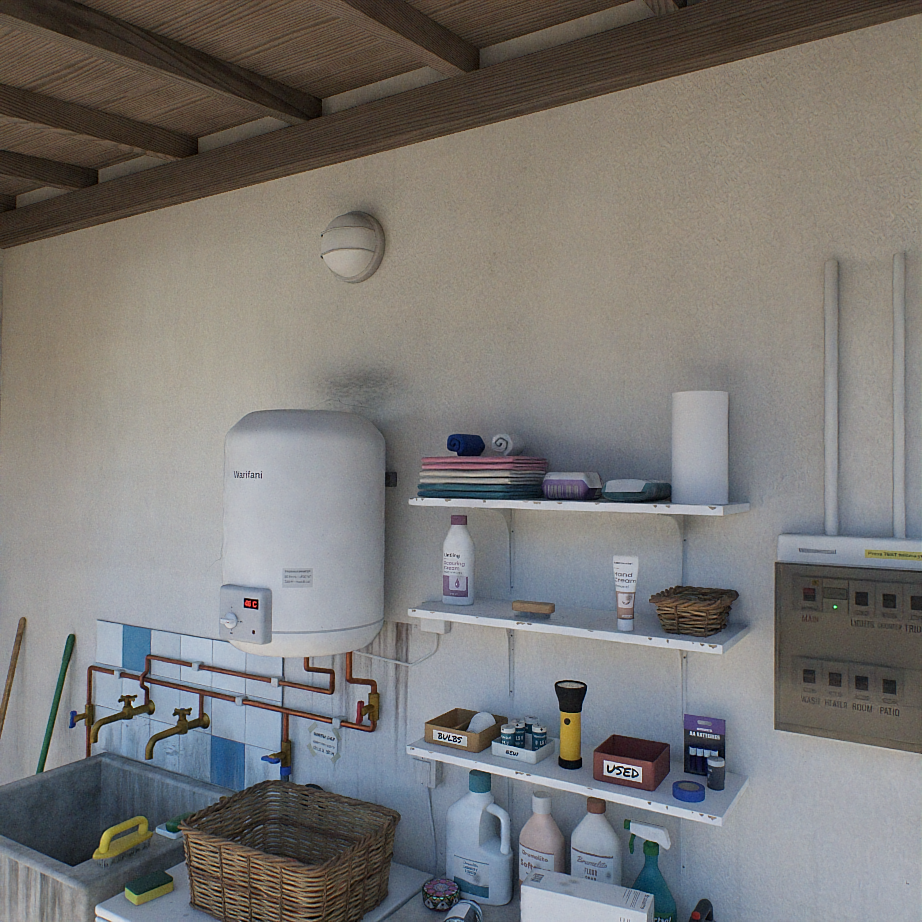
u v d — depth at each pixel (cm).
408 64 212.7
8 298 320.3
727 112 172.6
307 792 207.5
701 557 173.6
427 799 207.6
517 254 199.0
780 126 166.8
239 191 251.6
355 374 225.5
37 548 306.2
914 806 151.7
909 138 154.3
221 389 254.2
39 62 196.3
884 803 154.3
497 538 200.4
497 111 196.4
